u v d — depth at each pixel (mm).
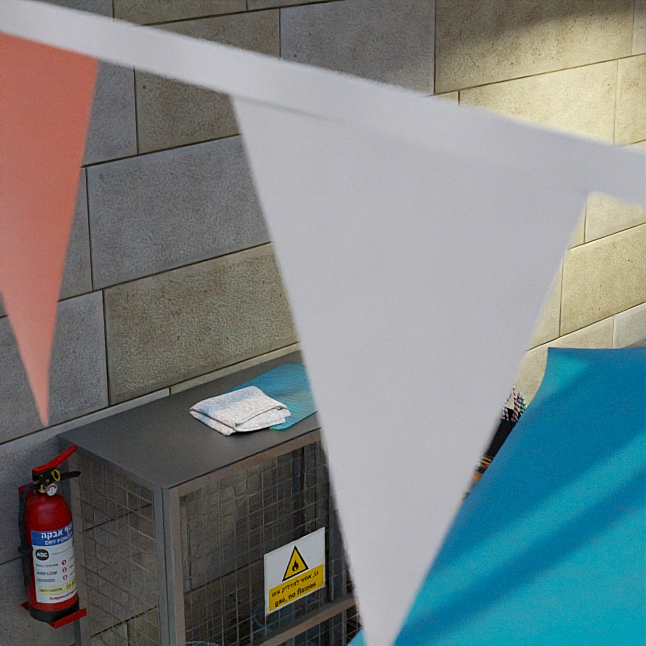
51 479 3628
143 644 4160
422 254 485
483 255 466
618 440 1589
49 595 3670
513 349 468
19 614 3806
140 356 3900
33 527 3611
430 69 4464
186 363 4025
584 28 4986
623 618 1174
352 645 1244
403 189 484
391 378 508
